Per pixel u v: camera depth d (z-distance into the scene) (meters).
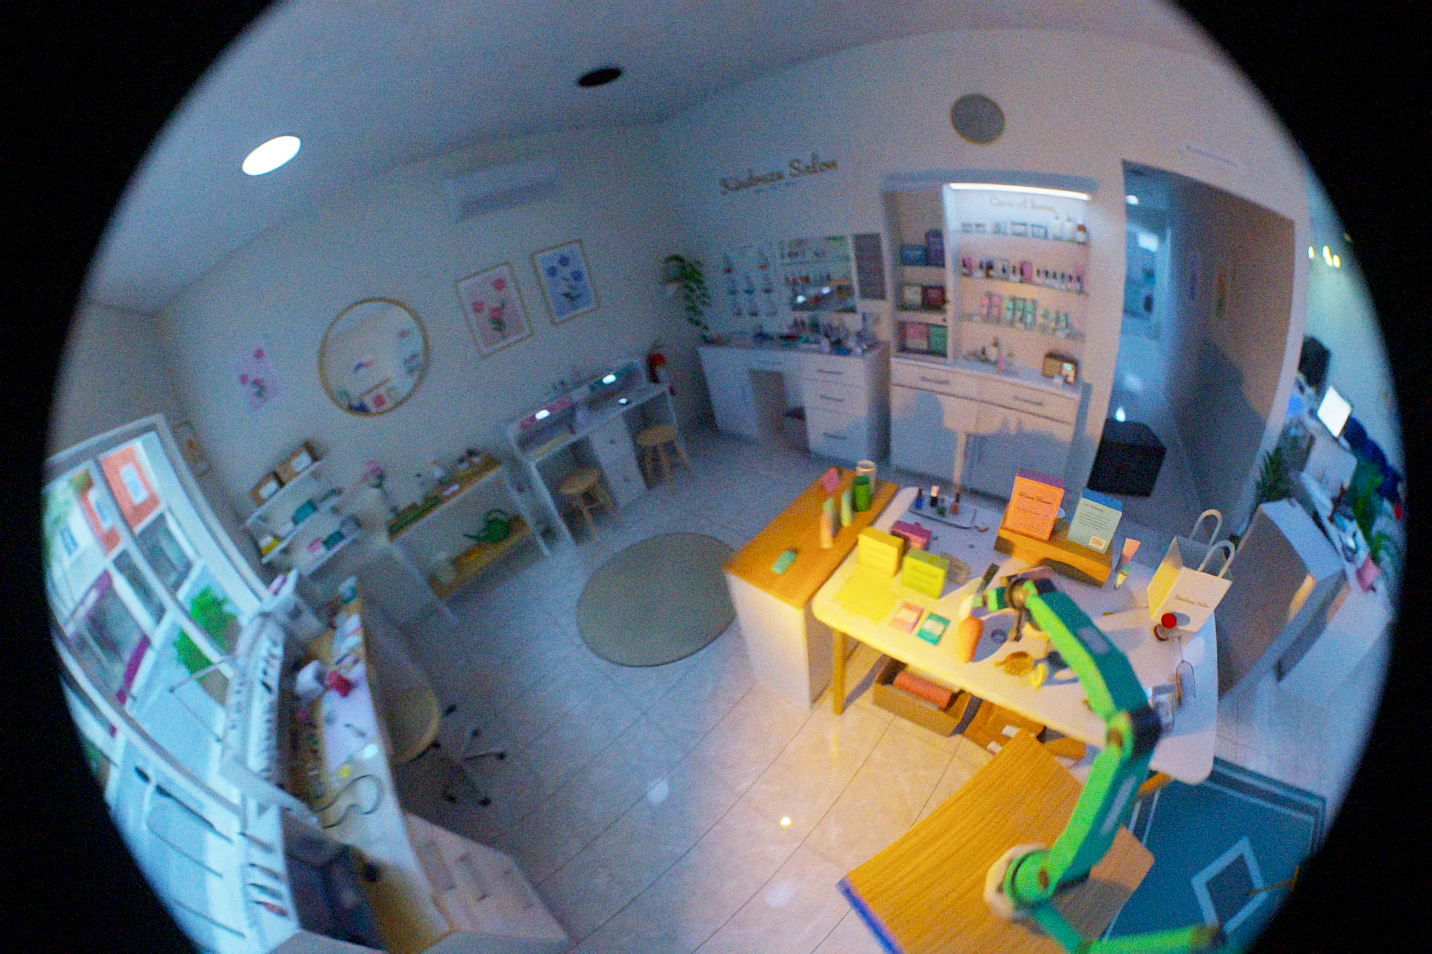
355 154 0.984
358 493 2.018
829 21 1.029
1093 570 0.907
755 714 1.670
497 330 2.415
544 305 2.606
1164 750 0.487
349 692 1.116
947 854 0.618
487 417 2.586
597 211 2.582
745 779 1.438
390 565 2.297
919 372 2.286
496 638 2.304
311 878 0.447
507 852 1.235
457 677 2.083
